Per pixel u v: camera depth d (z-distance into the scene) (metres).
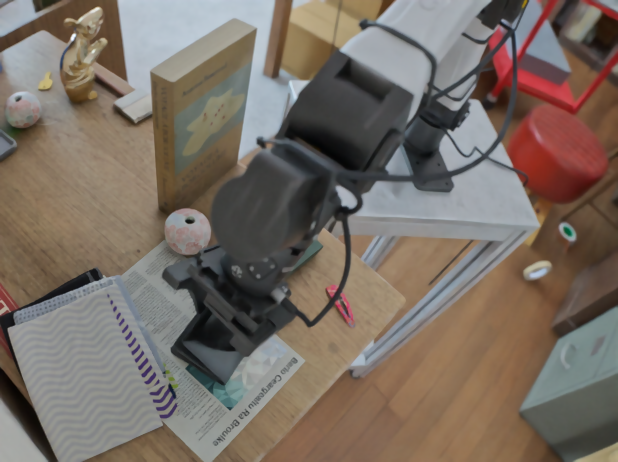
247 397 0.500
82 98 0.665
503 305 1.514
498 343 1.458
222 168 0.595
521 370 1.421
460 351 1.445
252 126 1.793
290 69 1.910
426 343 1.455
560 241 1.628
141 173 0.614
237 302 0.373
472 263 0.765
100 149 0.631
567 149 1.242
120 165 0.619
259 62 1.963
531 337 1.468
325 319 0.536
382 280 0.556
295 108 0.293
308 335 0.528
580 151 1.240
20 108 0.612
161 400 0.492
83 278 0.535
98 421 0.477
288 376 0.509
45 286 0.549
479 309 1.506
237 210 0.282
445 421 1.358
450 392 1.393
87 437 0.474
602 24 2.136
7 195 0.601
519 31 1.740
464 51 0.396
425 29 0.253
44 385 0.480
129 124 0.650
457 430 1.347
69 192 0.602
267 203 0.269
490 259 0.713
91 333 0.503
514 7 0.286
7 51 0.730
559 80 1.710
